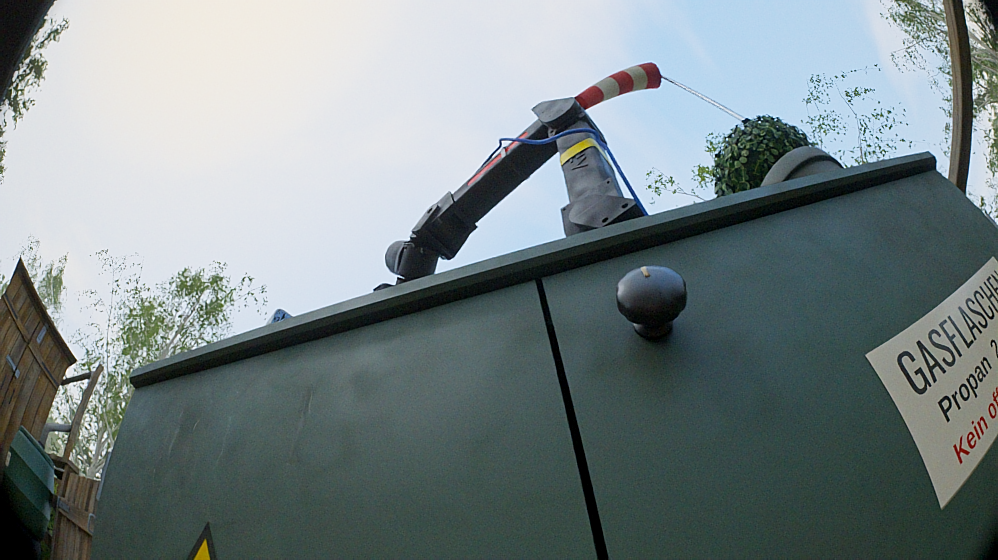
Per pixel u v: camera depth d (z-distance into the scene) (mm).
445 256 695
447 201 668
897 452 106
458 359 226
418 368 229
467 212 666
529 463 169
